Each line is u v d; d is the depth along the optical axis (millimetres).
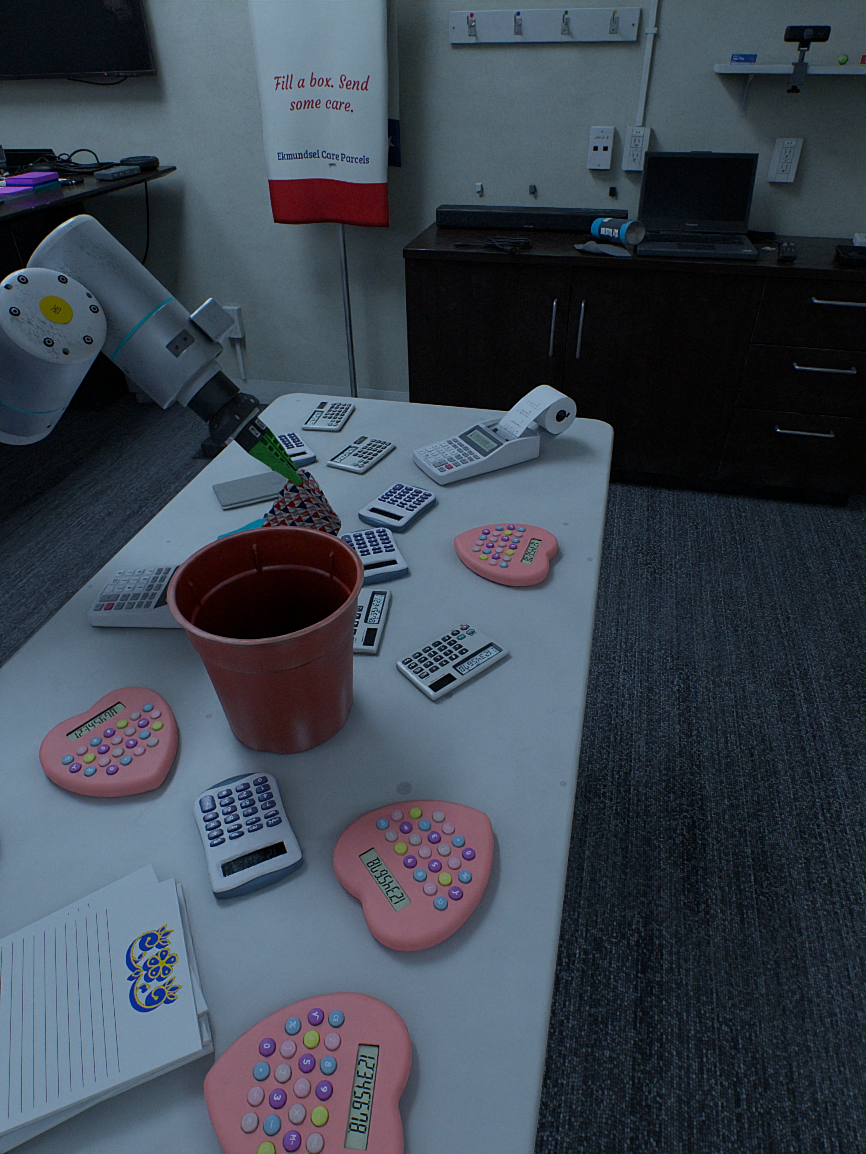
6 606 2016
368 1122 421
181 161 2591
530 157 2313
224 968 507
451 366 2363
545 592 844
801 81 1892
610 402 2301
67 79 2516
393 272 2643
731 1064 1087
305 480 860
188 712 703
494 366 2327
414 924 515
